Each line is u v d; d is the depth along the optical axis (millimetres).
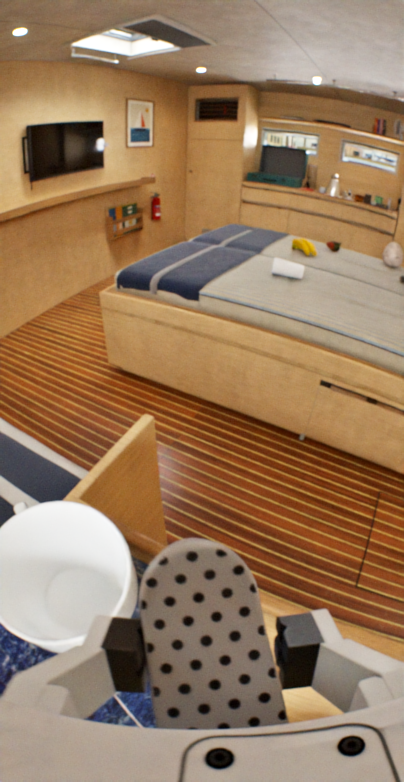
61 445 1502
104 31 975
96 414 1661
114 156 2365
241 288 1432
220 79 2325
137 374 1900
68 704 51
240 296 1382
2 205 1738
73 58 1375
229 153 2982
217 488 1375
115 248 2929
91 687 65
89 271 2763
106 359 2007
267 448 1540
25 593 254
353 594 1037
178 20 952
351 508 1308
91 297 2671
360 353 1235
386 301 1475
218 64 1809
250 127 2806
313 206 2985
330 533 1225
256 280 1512
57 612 263
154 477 571
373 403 1282
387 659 59
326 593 1047
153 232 3319
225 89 2491
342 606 1007
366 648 65
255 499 1340
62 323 2343
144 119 2389
